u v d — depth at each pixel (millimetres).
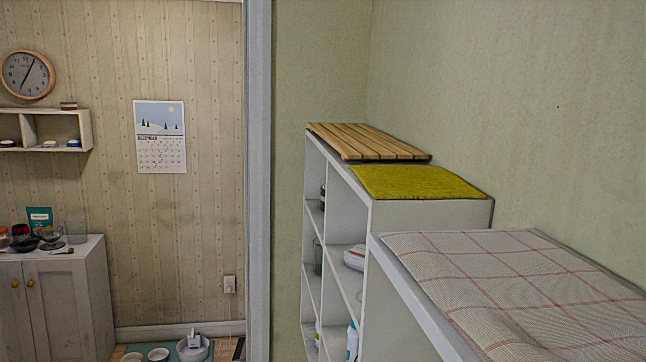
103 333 2622
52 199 2563
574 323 318
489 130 626
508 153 582
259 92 1197
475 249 443
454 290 359
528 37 538
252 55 1171
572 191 468
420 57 870
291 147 1268
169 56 2456
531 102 534
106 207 2626
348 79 1242
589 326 315
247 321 1454
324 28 1194
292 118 1246
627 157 400
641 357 270
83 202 2596
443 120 772
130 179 2605
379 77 1137
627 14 399
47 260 2300
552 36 496
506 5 583
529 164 539
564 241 481
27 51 2296
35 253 2358
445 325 320
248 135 1239
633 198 395
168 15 2399
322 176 1253
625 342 290
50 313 2389
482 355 285
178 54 2461
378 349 646
